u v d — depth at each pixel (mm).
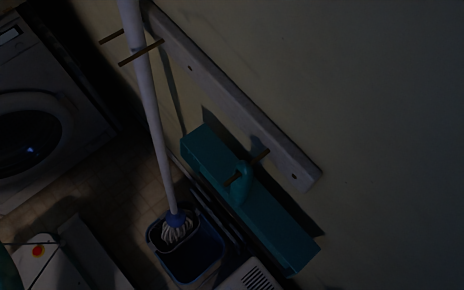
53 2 1440
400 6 156
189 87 552
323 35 211
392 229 306
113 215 1569
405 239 298
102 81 1607
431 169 211
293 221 470
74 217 1436
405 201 258
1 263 614
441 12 142
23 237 1532
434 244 265
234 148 576
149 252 1512
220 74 383
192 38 396
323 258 579
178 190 1612
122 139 1703
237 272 1030
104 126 1565
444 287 298
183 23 388
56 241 1322
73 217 1440
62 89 1231
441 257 270
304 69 252
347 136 264
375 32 177
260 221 464
